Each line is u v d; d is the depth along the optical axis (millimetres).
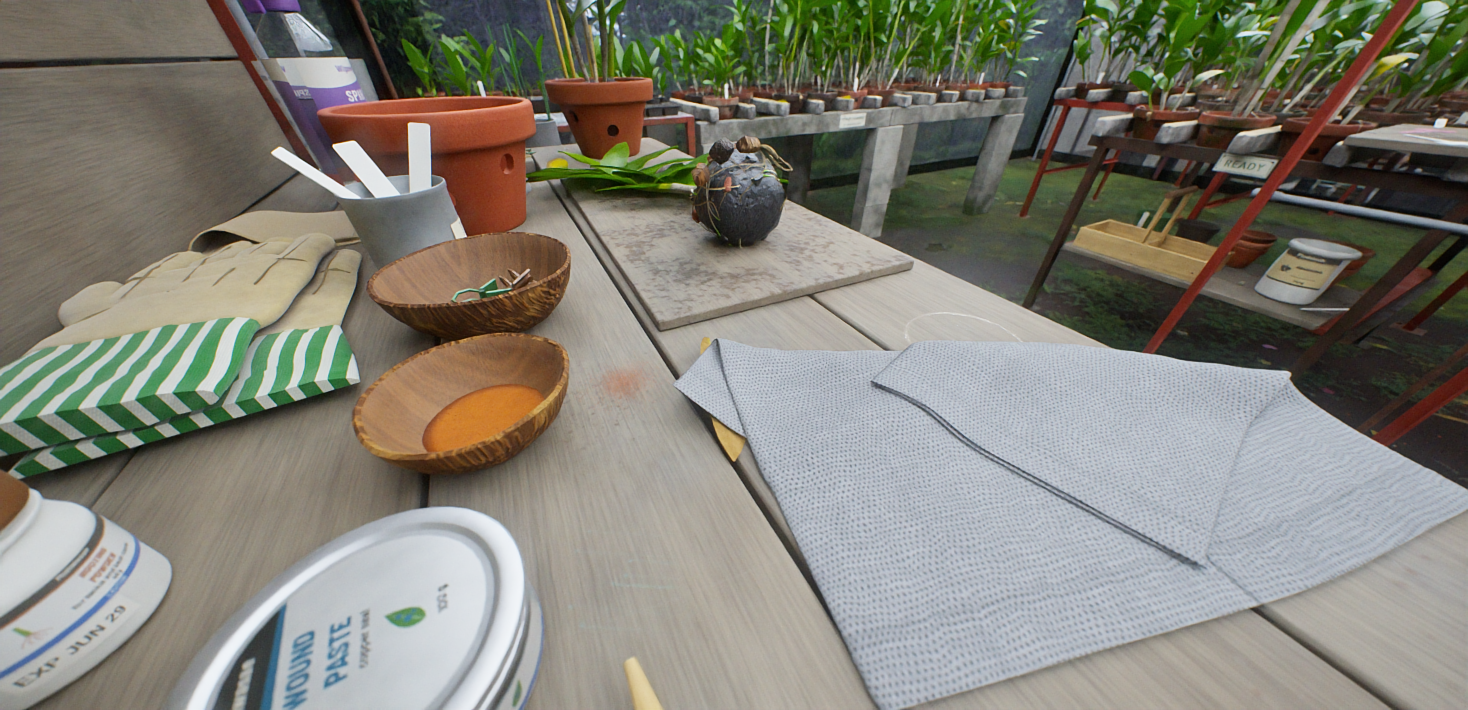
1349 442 199
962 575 150
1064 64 4215
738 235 366
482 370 226
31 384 193
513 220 450
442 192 320
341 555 126
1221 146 1382
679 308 295
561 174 556
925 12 2249
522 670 118
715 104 1985
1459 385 1037
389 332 290
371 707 97
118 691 128
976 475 185
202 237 386
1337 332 1242
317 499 182
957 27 2592
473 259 316
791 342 276
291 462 199
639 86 683
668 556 160
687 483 187
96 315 247
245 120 568
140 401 187
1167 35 1459
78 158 325
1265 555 155
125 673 131
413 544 129
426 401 210
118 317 241
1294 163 1154
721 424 208
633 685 117
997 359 227
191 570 157
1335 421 209
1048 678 128
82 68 353
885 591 146
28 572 119
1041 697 124
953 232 2865
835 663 132
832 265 351
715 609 145
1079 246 1742
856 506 173
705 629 140
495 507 178
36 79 312
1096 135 1604
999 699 124
